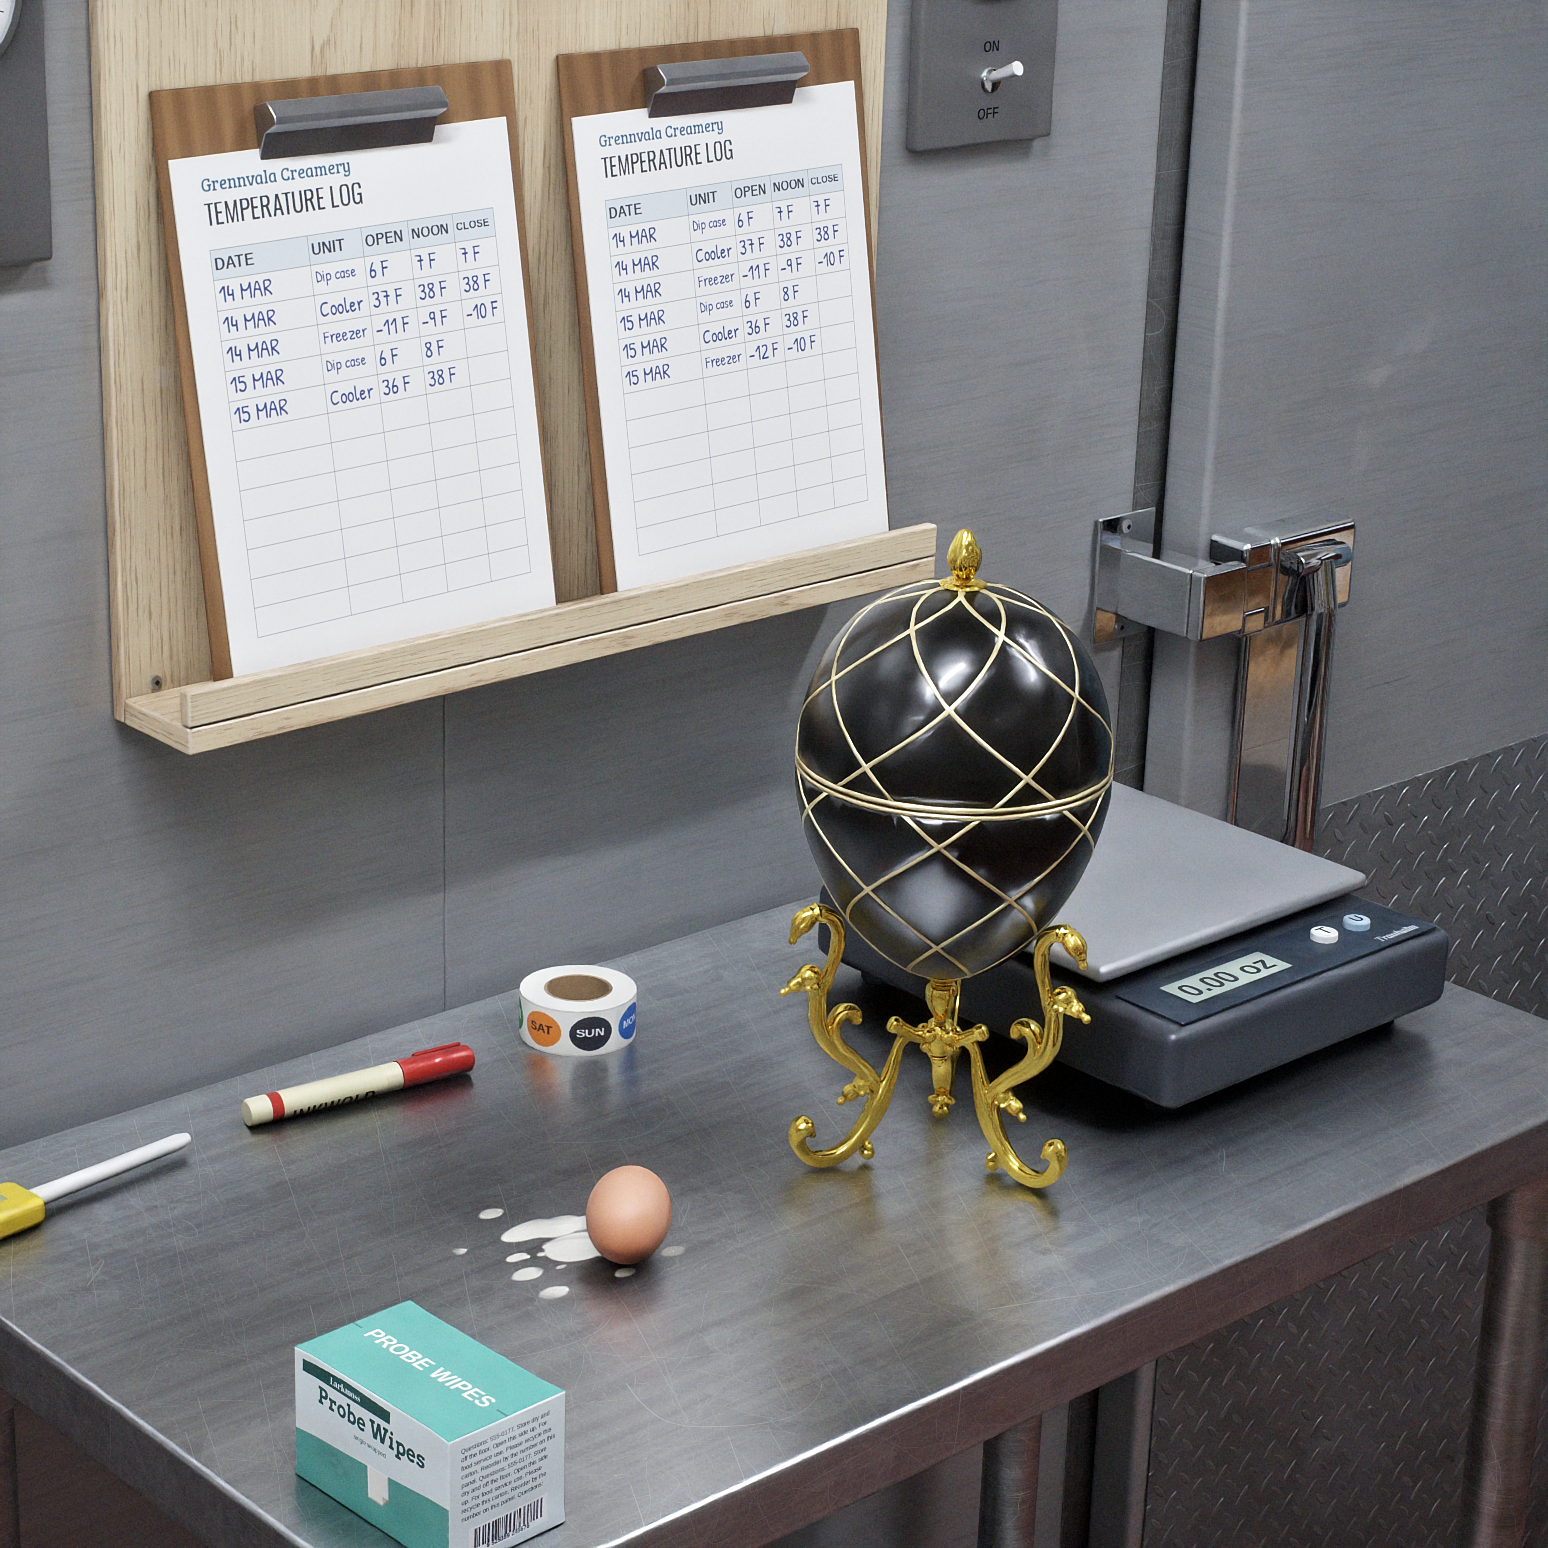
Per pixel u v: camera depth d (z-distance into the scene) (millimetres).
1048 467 2241
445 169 1808
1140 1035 1856
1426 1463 2835
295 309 1756
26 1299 1646
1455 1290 2791
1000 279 2160
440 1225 1733
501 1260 1699
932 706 1674
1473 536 2516
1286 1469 2689
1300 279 2295
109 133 1678
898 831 1688
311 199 1754
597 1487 1504
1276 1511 2696
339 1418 1470
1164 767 2372
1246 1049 1883
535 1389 1455
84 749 1782
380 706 1813
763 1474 1520
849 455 2033
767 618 2101
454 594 1848
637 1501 1494
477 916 2004
